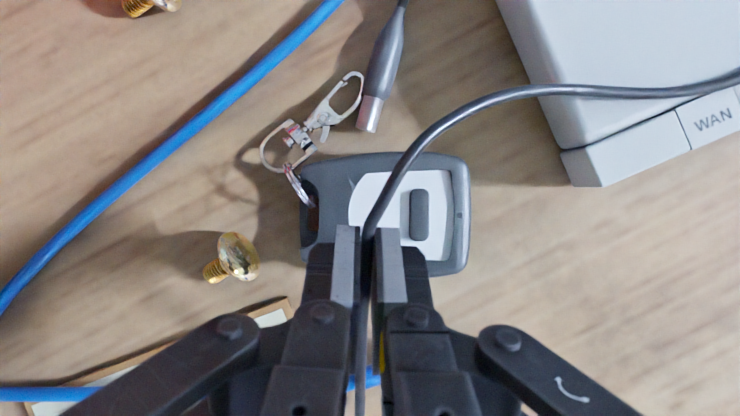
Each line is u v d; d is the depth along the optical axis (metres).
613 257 0.211
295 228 0.216
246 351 0.111
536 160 0.211
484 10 0.211
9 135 0.219
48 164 0.219
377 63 0.204
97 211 0.214
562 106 0.185
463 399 0.095
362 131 0.214
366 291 0.160
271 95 0.215
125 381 0.101
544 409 0.103
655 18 0.179
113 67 0.217
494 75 0.211
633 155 0.181
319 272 0.143
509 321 0.214
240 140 0.216
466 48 0.211
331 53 0.213
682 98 0.180
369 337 0.216
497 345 0.115
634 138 0.180
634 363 0.212
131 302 0.219
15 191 0.220
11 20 0.218
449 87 0.212
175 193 0.217
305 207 0.206
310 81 0.214
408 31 0.212
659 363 0.212
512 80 0.211
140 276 0.219
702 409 0.212
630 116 0.180
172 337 0.219
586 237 0.212
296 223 0.216
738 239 0.209
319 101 0.214
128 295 0.219
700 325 0.211
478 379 0.114
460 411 0.093
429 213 0.201
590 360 0.213
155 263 0.219
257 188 0.216
